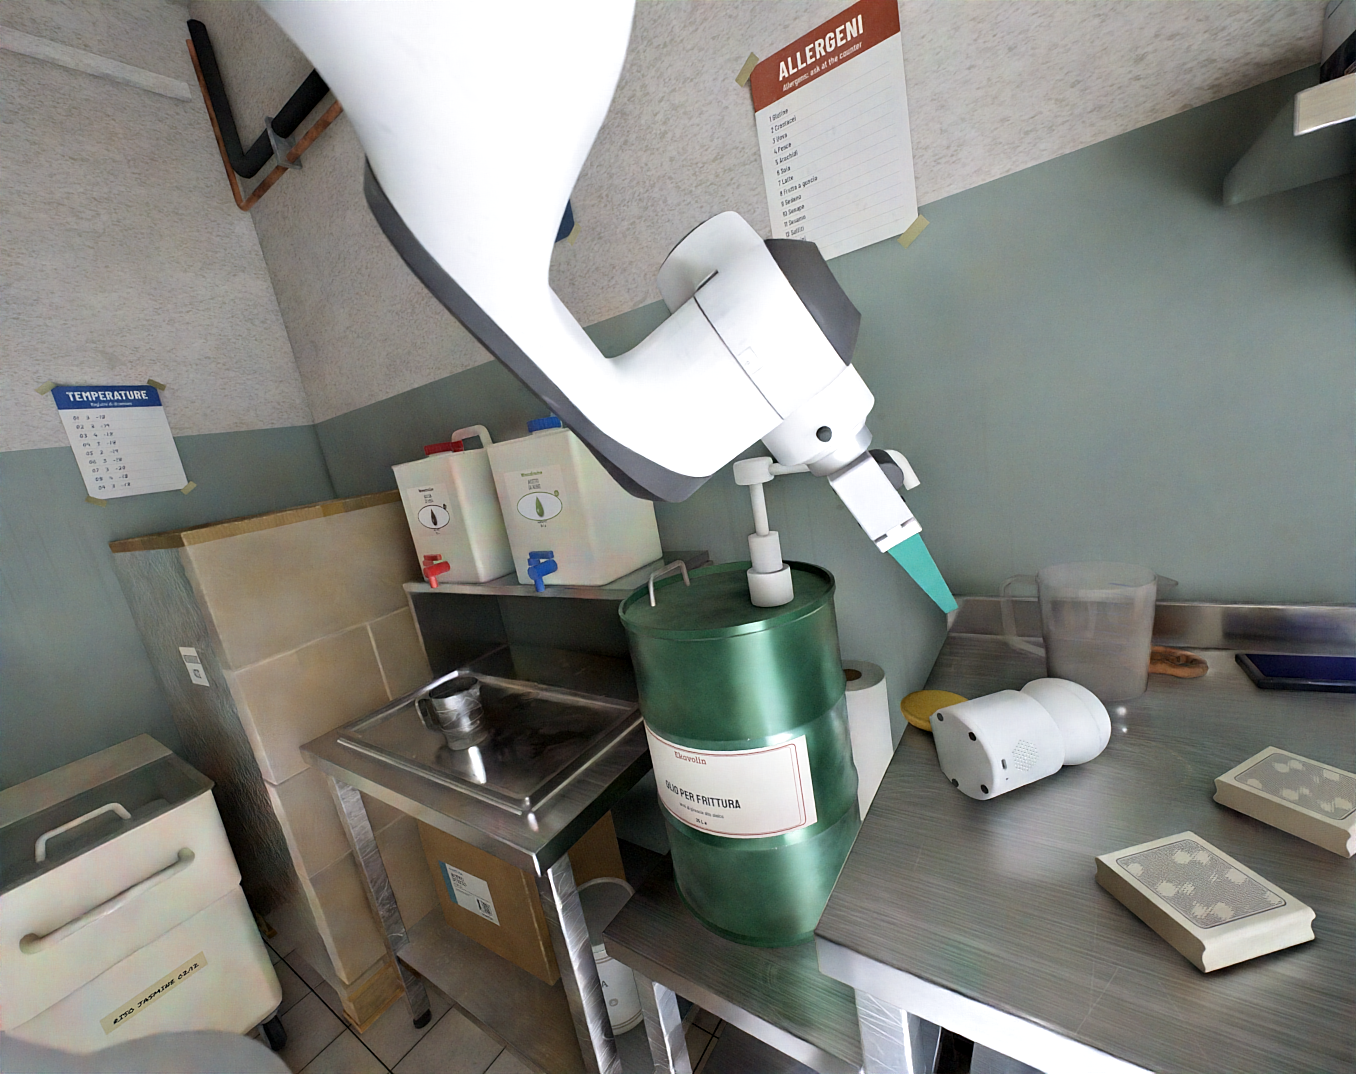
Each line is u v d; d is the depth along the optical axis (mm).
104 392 1501
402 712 1221
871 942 401
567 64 159
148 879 1063
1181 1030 317
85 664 1465
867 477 425
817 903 704
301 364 1854
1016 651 774
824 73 784
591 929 992
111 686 1504
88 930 1034
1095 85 641
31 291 1403
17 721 1370
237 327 1748
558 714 1080
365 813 1219
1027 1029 339
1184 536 704
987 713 507
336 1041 1322
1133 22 612
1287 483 640
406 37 143
